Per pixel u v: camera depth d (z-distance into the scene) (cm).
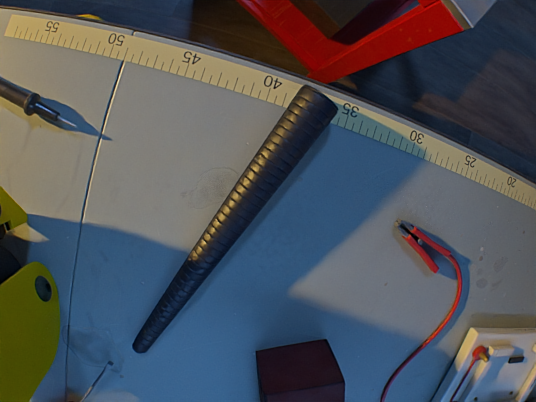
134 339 22.8
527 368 26.1
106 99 20.6
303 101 19.6
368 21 75.8
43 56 19.7
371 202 23.1
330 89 21.8
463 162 23.3
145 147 21.3
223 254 21.2
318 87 21.7
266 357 22.9
